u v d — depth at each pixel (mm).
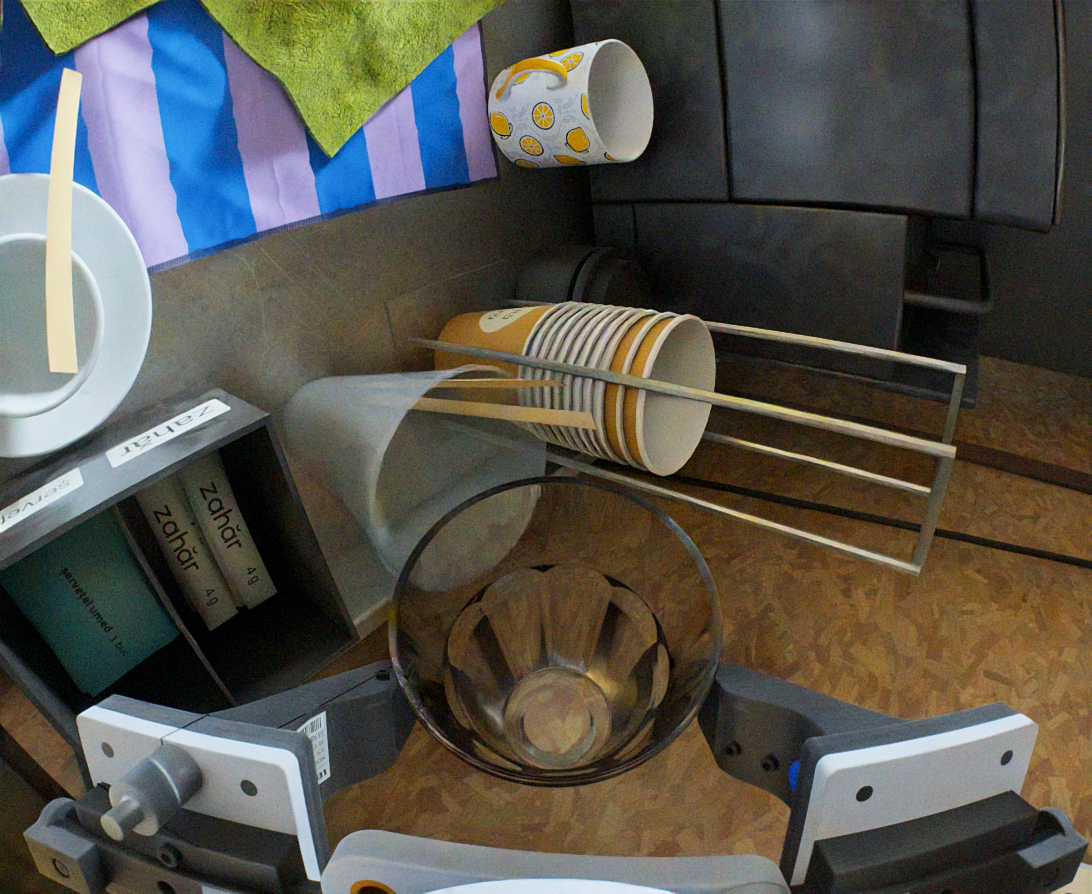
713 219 377
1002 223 255
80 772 303
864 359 350
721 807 279
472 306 376
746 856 54
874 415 652
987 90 223
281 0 213
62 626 181
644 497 565
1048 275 444
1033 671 300
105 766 68
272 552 290
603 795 298
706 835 266
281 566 290
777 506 522
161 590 178
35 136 155
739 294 391
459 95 323
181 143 209
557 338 288
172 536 223
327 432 315
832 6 255
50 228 137
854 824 67
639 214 413
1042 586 364
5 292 156
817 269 345
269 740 73
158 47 183
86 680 192
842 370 364
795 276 357
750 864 52
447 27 293
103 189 185
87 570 188
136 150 191
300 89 234
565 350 280
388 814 295
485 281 379
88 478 169
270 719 98
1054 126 207
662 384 234
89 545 189
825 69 279
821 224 329
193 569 233
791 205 340
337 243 291
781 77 299
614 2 338
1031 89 206
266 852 62
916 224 345
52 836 55
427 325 350
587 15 355
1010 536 423
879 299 326
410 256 331
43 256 146
